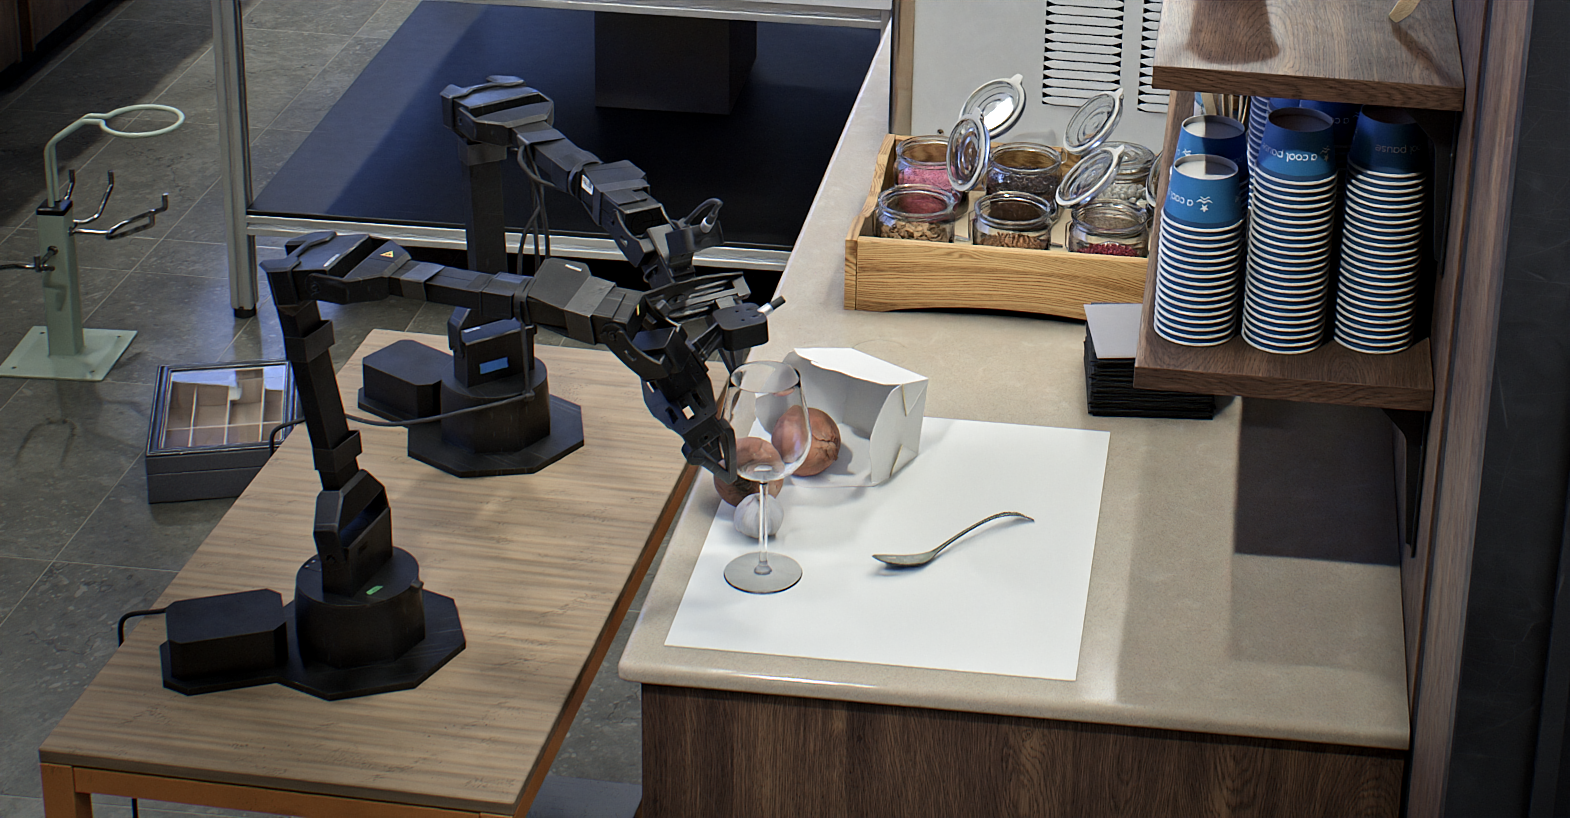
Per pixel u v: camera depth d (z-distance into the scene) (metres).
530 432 3.258
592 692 4.200
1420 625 2.605
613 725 4.122
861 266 3.392
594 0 5.060
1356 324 2.684
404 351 3.378
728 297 2.889
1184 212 2.646
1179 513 2.983
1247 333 2.694
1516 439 2.052
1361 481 3.066
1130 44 3.781
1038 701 2.643
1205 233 2.645
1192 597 2.825
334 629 2.800
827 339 3.336
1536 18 1.940
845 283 3.402
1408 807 2.583
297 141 6.144
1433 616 2.462
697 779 2.718
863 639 2.724
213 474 4.669
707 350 2.705
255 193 5.871
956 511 2.964
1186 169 2.672
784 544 2.886
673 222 2.924
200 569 2.995
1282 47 2.595
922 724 2.673
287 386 4.879
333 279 2.678
